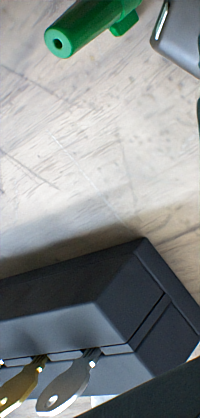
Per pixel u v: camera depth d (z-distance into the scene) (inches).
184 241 11.29
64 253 13.26
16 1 10.20
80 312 11.24
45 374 13.13
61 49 8.31
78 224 12.51
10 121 11.85
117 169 11.14
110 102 10.38
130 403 3.12
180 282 11.89
